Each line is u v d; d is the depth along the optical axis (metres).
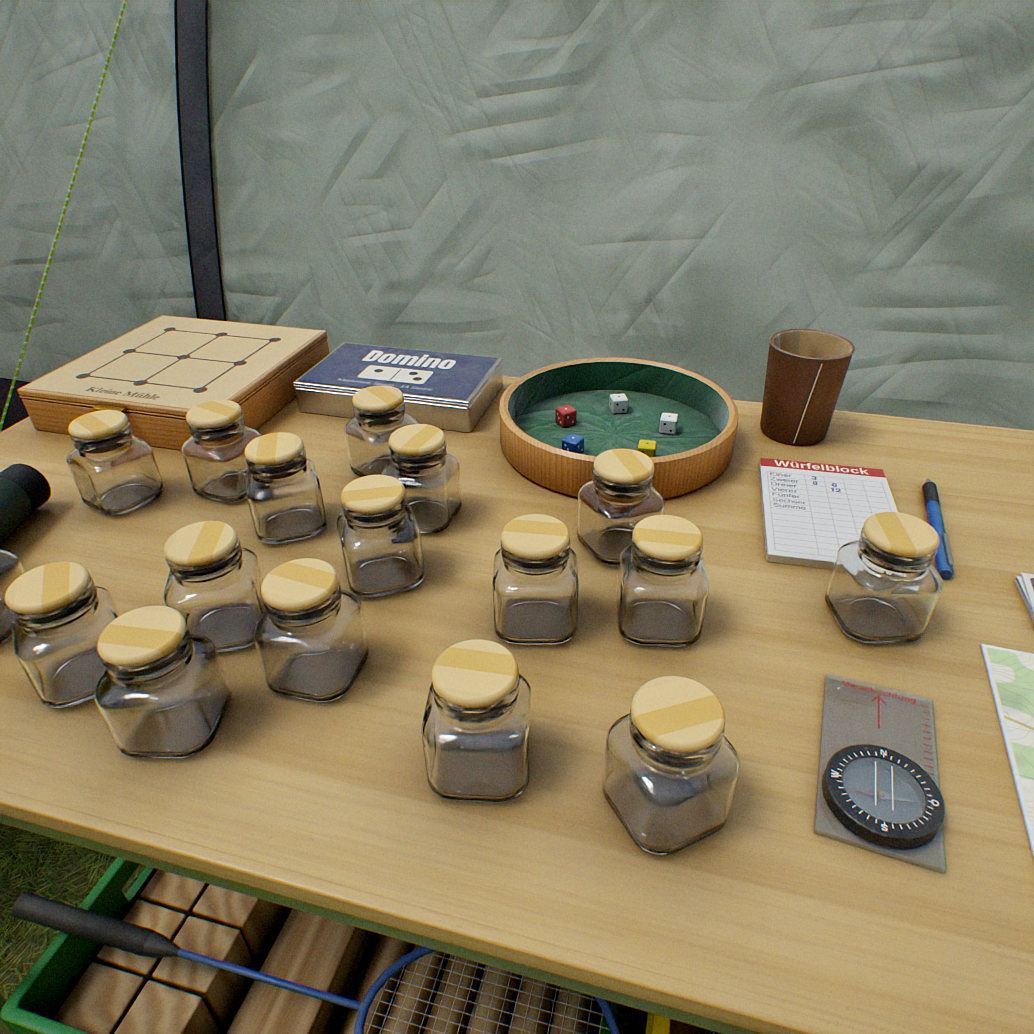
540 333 1.152
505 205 1.097
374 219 1.146
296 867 0.363
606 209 1.065
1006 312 0.988
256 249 1.207
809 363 0.653
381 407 0.616
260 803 0.392
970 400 1.040
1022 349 0.999
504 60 1.046
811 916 0.341
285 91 1.122
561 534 0.462
